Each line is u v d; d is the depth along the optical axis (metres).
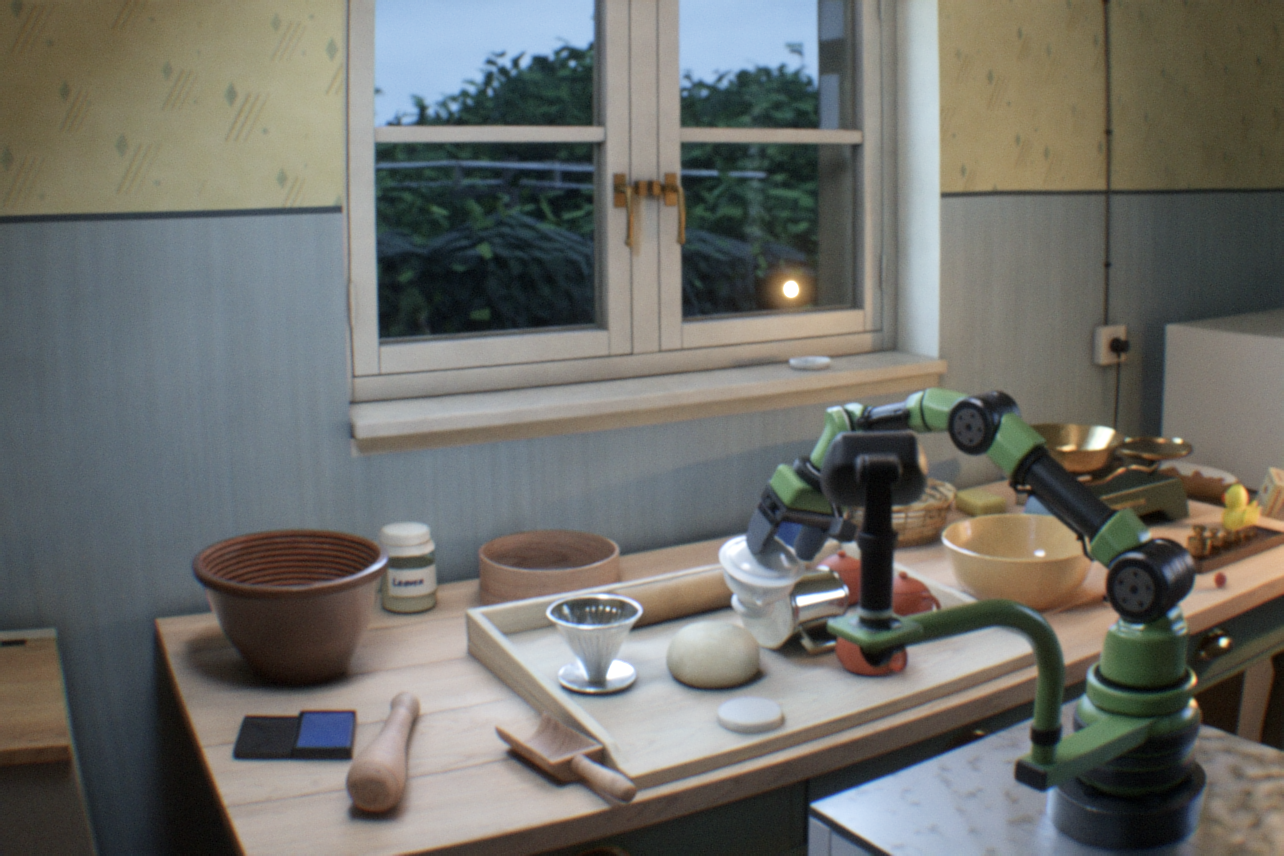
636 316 2.288
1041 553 1.943
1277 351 2.508
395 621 1.761
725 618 1.751
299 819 1.145
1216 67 2.980
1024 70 2.607
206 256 1.751
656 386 2.197
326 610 1.461
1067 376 2.717
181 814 1.725
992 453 1.314
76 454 1.648
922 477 1.017
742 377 2.288
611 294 2.260
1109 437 2.159
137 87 1.682
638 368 2.295
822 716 1.408
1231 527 2.126
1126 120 2.792
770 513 1.496
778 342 2.457
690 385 2.206
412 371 2.066
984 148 2.552
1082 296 2.732
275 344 1.812
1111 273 2.782
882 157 2.578
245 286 1.785
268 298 1.804
